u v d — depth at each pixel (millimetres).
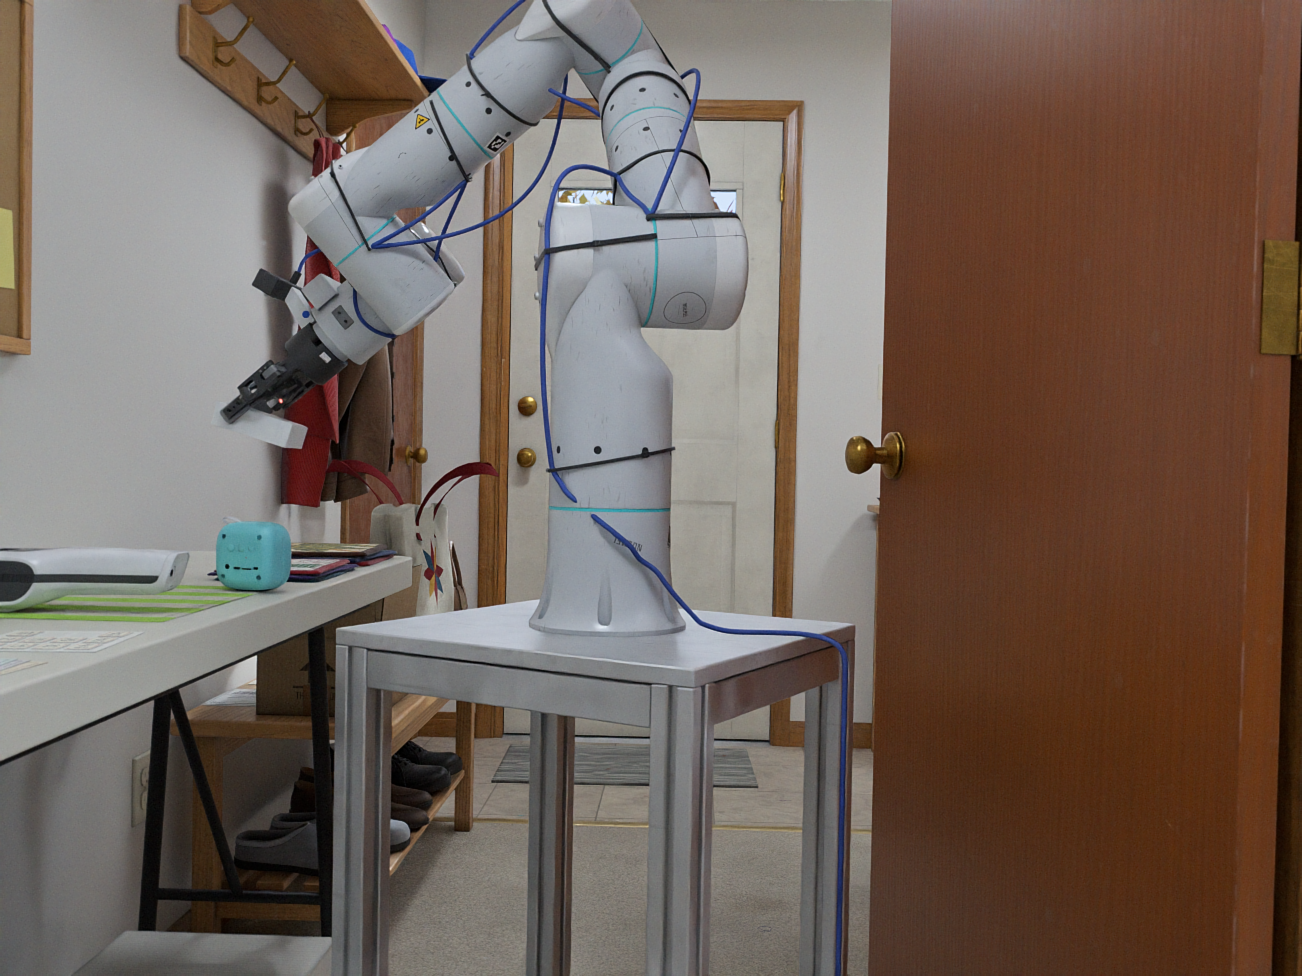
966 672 1449
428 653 1131
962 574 1464
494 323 4015
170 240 2096
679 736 997
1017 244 1339
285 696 2139
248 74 2392
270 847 2233
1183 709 1032
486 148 1478
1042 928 1261
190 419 2195
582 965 2223
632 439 1185
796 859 2852
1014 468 1338
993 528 1385
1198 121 1024
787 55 3975
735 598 4020
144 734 2035
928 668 1559
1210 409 1002
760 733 4027
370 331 1617
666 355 4017
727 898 2584
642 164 1283
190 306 2185
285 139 2646
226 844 1739
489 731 4048
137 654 953
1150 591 1082
